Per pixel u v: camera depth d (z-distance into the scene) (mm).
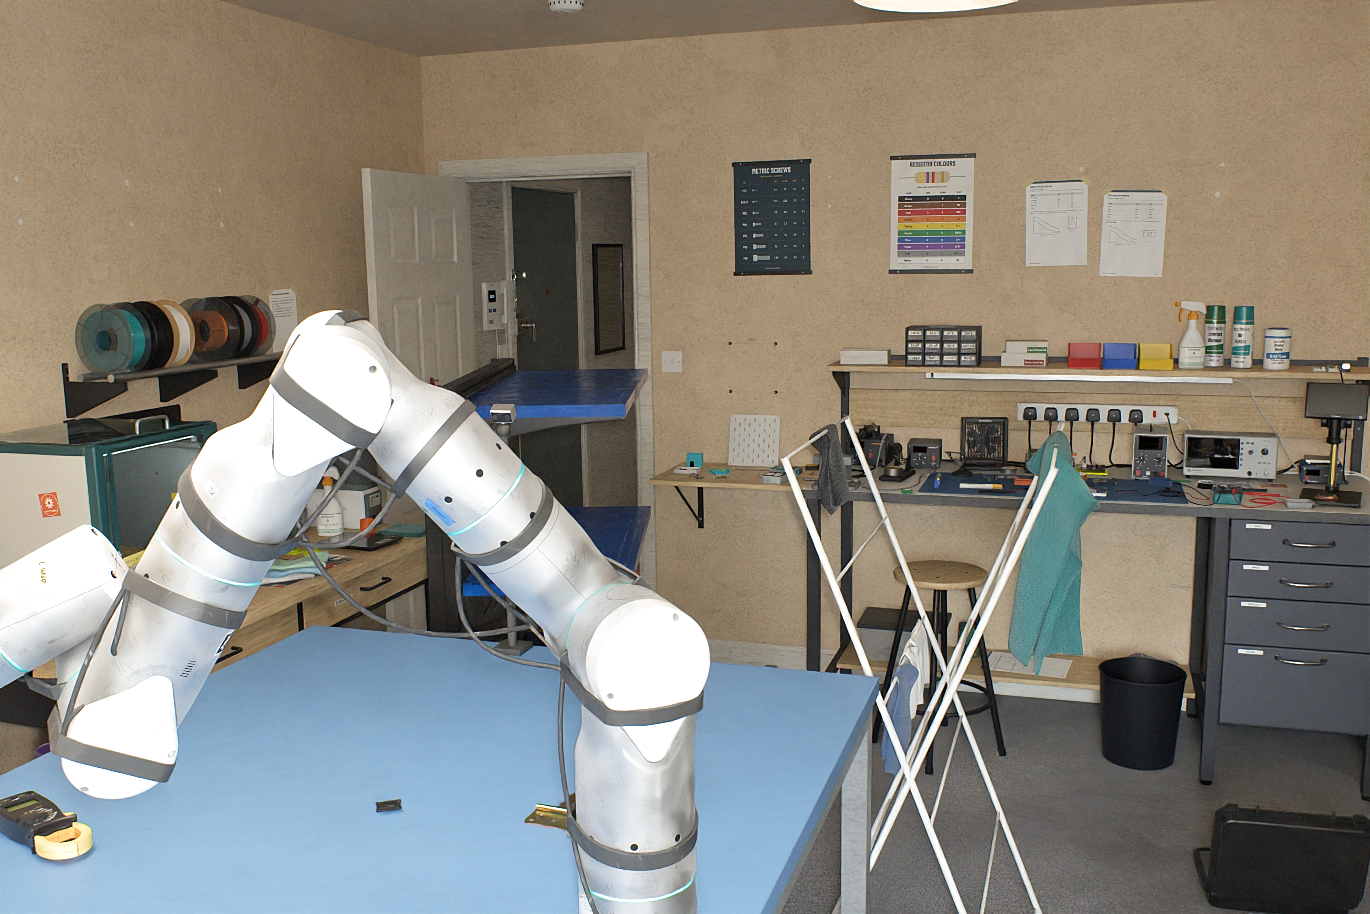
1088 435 4425
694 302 4809
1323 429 4142
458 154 5023
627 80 4752
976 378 4234
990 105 4352
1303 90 4034
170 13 3641
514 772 1835
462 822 1673
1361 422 4092
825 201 4588
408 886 1502
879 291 4578
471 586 2907
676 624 1186
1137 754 3941
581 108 4828
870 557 4750
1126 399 4327
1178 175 4196
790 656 4900
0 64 3073
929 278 4514
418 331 4698
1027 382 4463
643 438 4947
